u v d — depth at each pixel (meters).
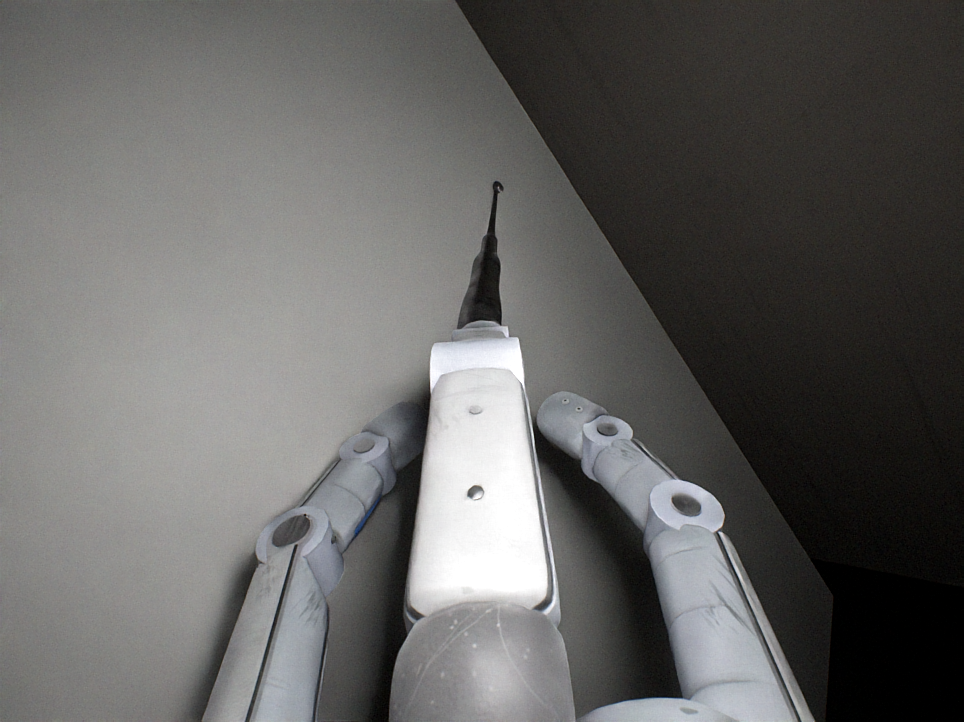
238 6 0.225
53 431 0.152
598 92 0.554
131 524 0.160
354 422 0.219
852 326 0.566
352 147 0.251
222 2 0.220
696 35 0.460
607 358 0.362
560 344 0.329
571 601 0.284
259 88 0.223
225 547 0.176
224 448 0.183
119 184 0.179
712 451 0.440
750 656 0.070
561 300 0.340
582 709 0.272
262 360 0.199
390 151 0.267
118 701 0.149
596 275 0.376
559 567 0.284
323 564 0.100
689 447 0.414
